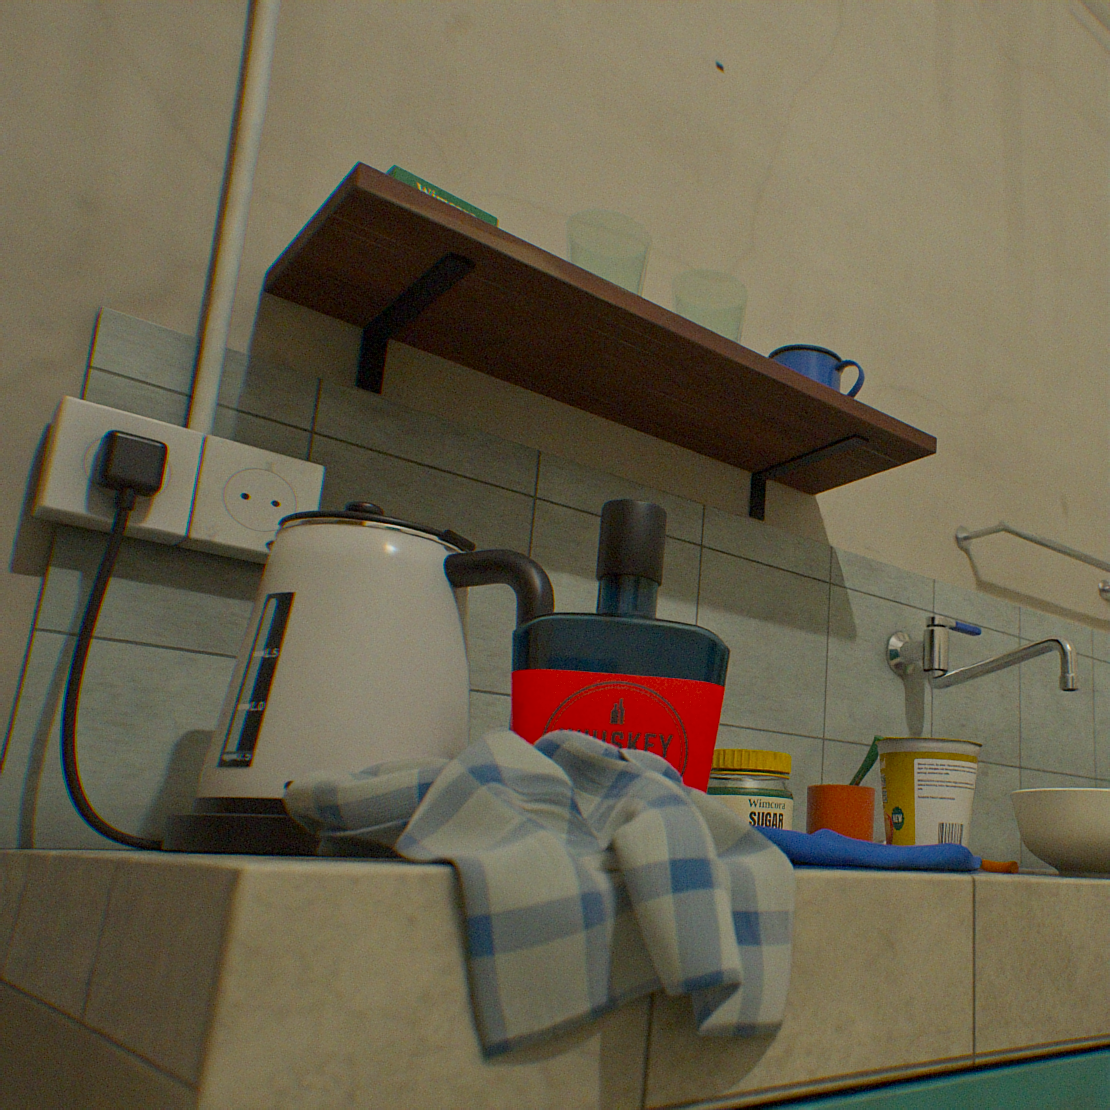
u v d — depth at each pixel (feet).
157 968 1.239
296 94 3.192
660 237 4.100
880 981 1.707
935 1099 1.742
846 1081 1.627
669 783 1.540
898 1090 1.693
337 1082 1.126
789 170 4.671
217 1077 1.052
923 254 5.289
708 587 3.990
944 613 4.990
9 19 2.756
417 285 2.939
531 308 3.053
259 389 2.974
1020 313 5.854
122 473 2.541
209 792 2.156
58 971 1.613
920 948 1.784
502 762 1.476
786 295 4.552
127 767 2.640
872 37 5.222
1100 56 6.907
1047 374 5.973
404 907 1.197
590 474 3.690
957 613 5.061
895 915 1.752
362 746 2.175
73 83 2.811
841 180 4.914
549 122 3.812
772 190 4.578
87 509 2.554
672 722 2.086
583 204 3.866
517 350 3.308
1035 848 2.689
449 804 1.415
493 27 3.704
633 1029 1.379
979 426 5.442
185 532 2.689
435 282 2.915
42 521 2.615
